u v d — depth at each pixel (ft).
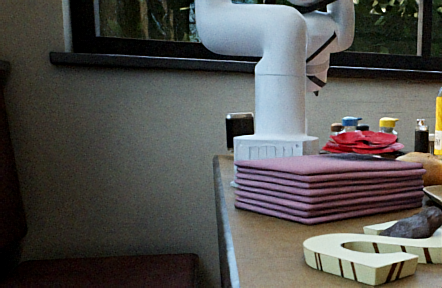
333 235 1.819
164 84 5.148
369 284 1.513
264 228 2.118
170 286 4.391
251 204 2.432
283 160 2.502
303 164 2.320
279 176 2.277
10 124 4.840
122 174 5.166
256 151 2.994
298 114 3.145
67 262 4.840
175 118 5.222
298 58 3.092
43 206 5.017
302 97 3.161
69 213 5.088
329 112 5.637
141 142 5.169
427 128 4.485
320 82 3.940
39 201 5.001
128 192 5.205
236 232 2.041
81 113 4.987
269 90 3.070
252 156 3.003
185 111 5.238
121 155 5.137
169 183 5.298
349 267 1.540
